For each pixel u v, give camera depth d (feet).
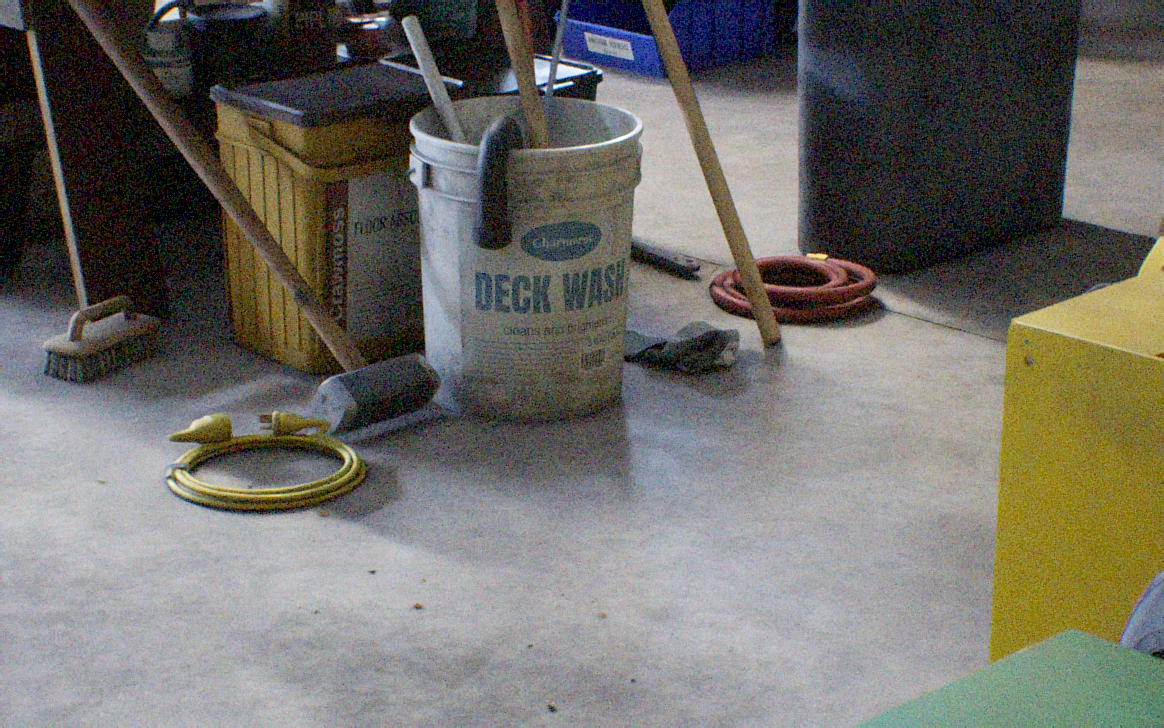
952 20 15.451
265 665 11.002
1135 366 8.912
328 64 14.540
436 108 13.727
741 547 12.140
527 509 12.500
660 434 13.376
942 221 15.820
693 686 10.883
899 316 15.041
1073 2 16.174
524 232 13.202
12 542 12.081
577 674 10.967
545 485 12.763
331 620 11.395
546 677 10.938
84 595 11.587
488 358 13.426
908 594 11.709
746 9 20.175
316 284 13.914
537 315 13.335
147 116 14.667
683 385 14.005
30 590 11.625
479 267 13.299
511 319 13.340
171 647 11.141
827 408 13.732
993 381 14.122
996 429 13.499
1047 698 5.022
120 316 14.333
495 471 12.912
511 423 13.484
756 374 14.169
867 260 15.691
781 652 11.176
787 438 13.350
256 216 13.723
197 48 15.010
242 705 10.680
